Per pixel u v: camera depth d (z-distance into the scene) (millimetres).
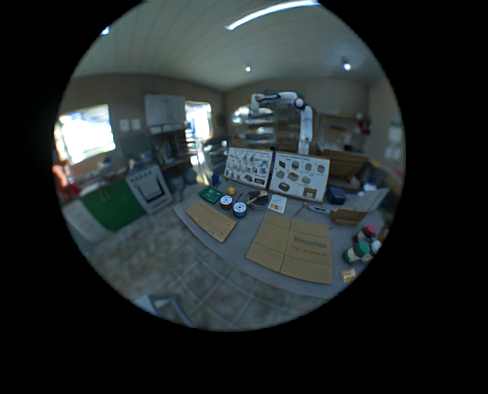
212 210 485
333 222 235
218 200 586
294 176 536
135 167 1004
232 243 303
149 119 1113
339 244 126
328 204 354
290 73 1386
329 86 1089
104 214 435
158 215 1100
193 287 290
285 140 2194
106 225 409
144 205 938
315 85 1310
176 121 1544
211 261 577
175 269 427
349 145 1089
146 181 949
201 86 2113
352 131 966
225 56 1047
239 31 525
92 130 902
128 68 574
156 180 1076
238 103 2800
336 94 1052
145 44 373
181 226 985
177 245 707
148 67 802
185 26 357
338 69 596
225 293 263
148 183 976
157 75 1121
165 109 1304
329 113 1232
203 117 4011
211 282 362
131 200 837
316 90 1350
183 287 268
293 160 558
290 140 2096
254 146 3020
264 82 2059
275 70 1398
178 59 906
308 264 129
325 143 1483
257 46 781
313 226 274
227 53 971
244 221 415
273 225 356
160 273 332
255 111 913
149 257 453
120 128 875
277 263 181
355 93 681
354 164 314
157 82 1188
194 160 3624
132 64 554
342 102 1021
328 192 406
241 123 3000
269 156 666
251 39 652
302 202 449
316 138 1773
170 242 724
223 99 2999
